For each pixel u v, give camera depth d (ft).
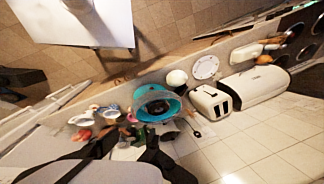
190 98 2.011
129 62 3.942
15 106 3.700
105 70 3.872
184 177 0.227
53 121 1.540
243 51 1.550
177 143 2.049
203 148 1.791
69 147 1.688
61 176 0.198
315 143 1.345
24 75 2.703
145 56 3.973
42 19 1.163
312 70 2.393
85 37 1.376
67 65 3.407
